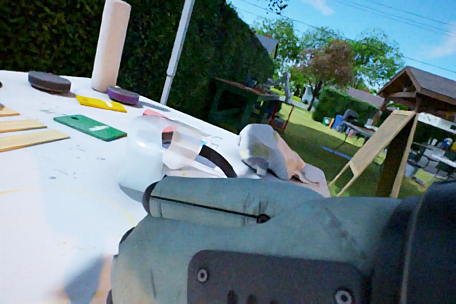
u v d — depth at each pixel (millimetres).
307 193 67
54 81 541
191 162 461
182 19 1332
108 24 648
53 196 256
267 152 567
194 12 2663
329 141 7370
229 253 61
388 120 2514
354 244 51
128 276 75
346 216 56
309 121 11739
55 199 253
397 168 2247
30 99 476
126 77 2128
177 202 77
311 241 55
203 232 70
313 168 730
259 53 6476
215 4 3162
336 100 13151
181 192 78
